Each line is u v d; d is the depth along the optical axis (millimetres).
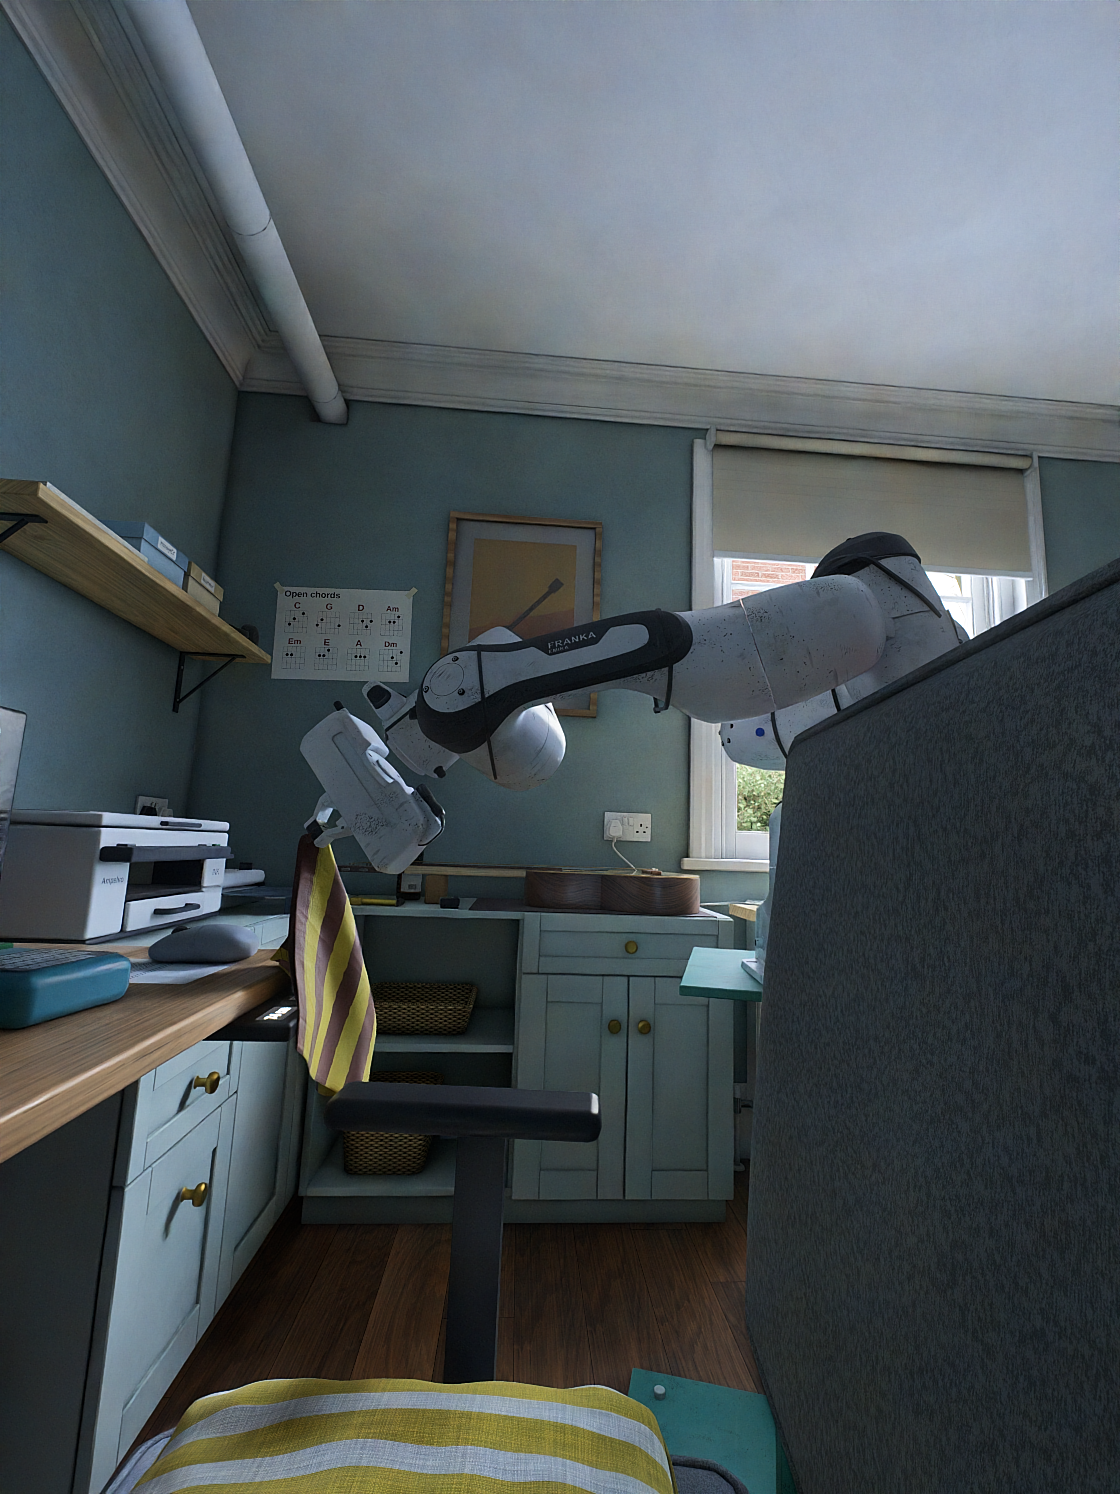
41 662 1389
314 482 2203
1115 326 1985
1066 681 206
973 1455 202
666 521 2280
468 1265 549
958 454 2329
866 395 2293
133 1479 447
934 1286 236
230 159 1399
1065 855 194
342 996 739
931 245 1745
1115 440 2435
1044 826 205
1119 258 1762
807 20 1284
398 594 2167
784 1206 393
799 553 2268
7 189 1245
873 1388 272
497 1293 545
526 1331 1240
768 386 2268
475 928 2002
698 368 2219
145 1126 887
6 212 1245
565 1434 388
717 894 2105
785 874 481
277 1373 1122
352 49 1358
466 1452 364
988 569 2306
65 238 1400
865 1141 313
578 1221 1604
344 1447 361
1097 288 1856
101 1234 839
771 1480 948
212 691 2076
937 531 2322
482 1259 549
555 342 2128
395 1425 377
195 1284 1071
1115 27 1277
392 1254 1456
